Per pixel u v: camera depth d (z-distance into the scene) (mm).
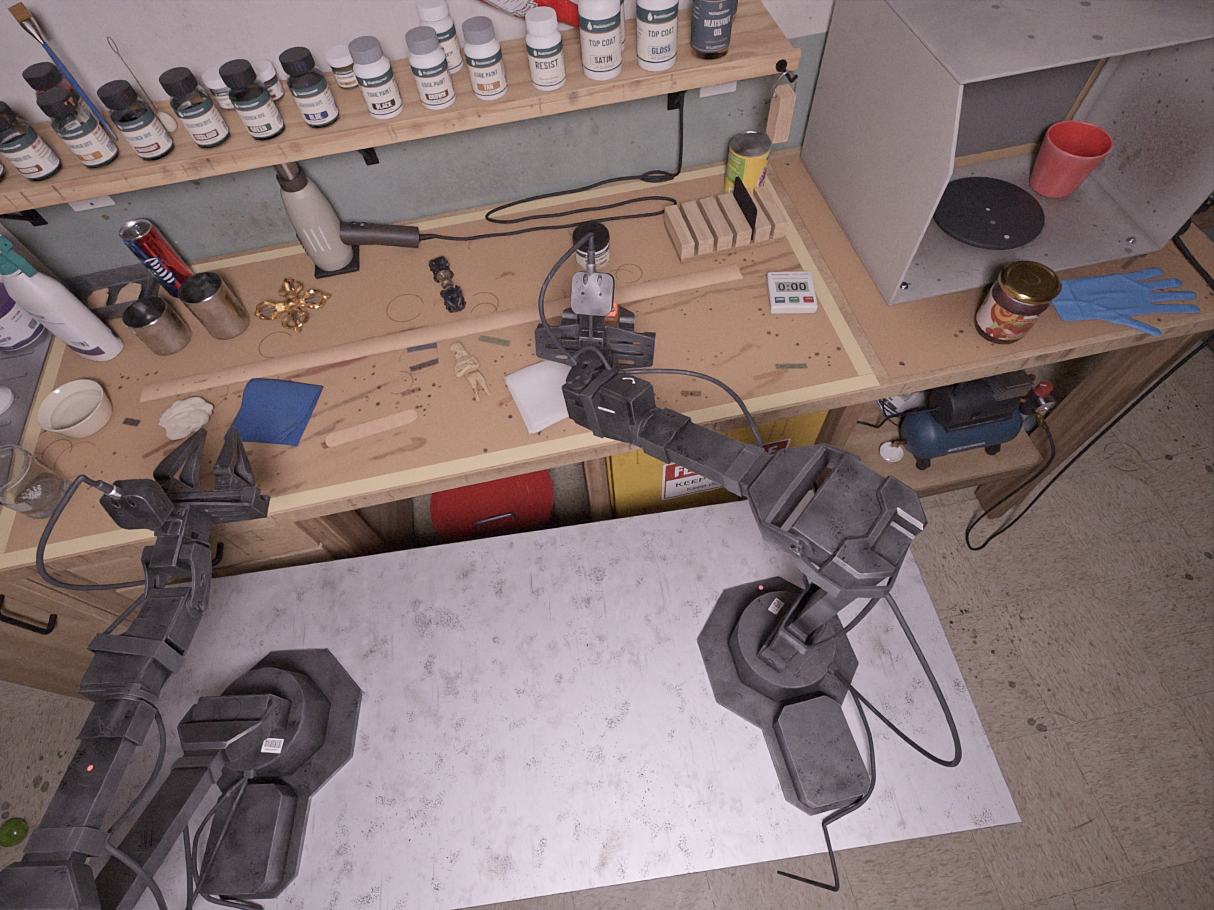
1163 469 1888
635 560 989
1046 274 976
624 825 811
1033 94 1160
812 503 532
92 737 588
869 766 827
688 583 965
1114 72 1138
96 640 641
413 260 1238
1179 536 1783
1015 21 884
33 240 1185
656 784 832
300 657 936
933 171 913
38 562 596
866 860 1450
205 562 704
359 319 1168
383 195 1251
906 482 1571
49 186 914
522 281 1191
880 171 1043
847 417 1158
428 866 801
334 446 1030
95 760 577
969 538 1819
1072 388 2049
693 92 1202
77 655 1320
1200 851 1420
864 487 539
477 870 796
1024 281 971
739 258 1186
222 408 1084
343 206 1253
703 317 1119
